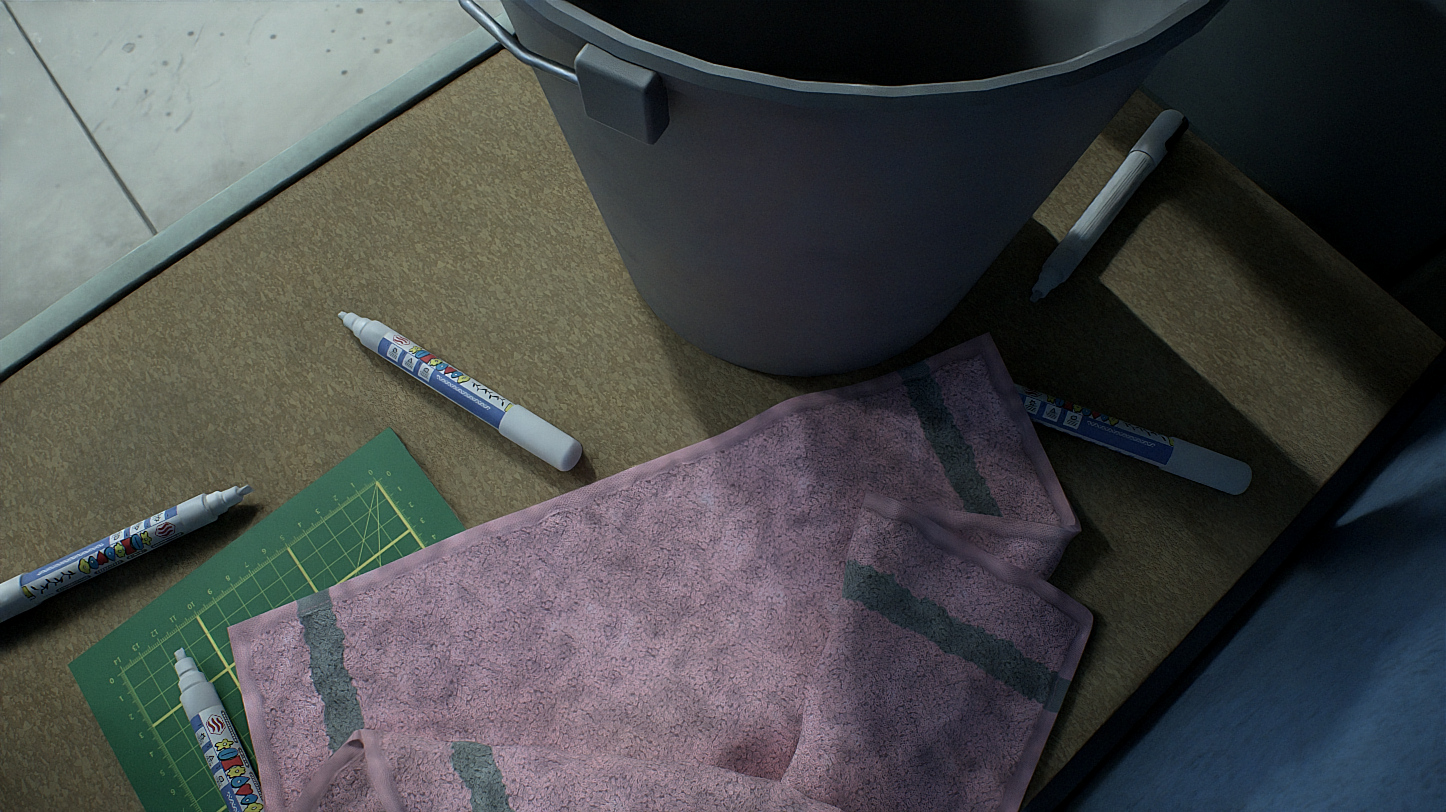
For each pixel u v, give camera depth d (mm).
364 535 411
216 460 428
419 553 403
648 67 211
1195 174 482
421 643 389
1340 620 329
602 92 218
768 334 381
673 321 427
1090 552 407
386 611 394
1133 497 416
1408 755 223
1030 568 391
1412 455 418
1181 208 474
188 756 376
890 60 482
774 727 368
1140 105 499
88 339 453
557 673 383
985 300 455
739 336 393
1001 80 206
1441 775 205
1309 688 302
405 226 475
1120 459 423
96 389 443
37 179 700
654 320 453
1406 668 260
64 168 703
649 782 336
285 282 463
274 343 451
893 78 490
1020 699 375
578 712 375
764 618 391
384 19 753
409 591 397
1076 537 409
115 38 752
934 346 445
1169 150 472
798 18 475
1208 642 434
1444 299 433
